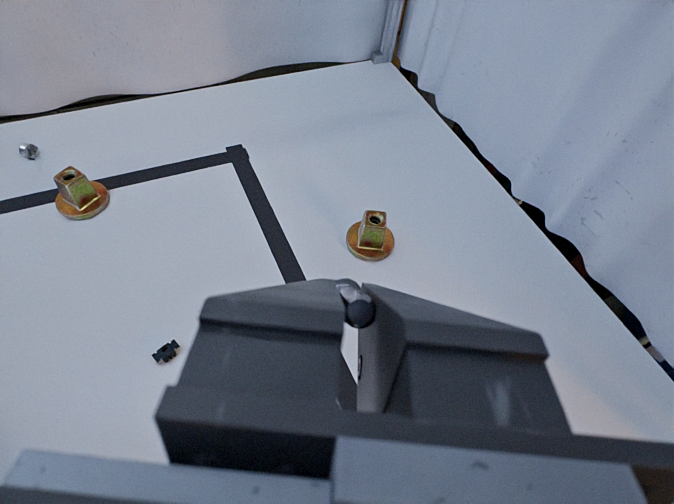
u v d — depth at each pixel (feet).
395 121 2.382
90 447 1.301
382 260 1.811
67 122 2.153
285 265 1.754
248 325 0.232
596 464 0.182
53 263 1.668
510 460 0.180
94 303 1.583
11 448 1.280
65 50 2.053
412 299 0.373
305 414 0.187
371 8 2.470
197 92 2.387
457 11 2.181
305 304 0.256
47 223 1.778
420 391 0.215
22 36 1.898
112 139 2.107
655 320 1.665
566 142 1.787
